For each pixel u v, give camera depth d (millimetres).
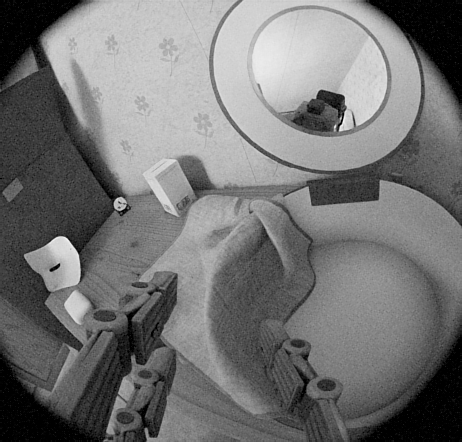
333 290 257
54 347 918
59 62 423
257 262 259
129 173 670
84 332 346
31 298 450
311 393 63
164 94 429
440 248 169
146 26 314
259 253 260
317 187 248
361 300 231
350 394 156
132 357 283
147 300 84
